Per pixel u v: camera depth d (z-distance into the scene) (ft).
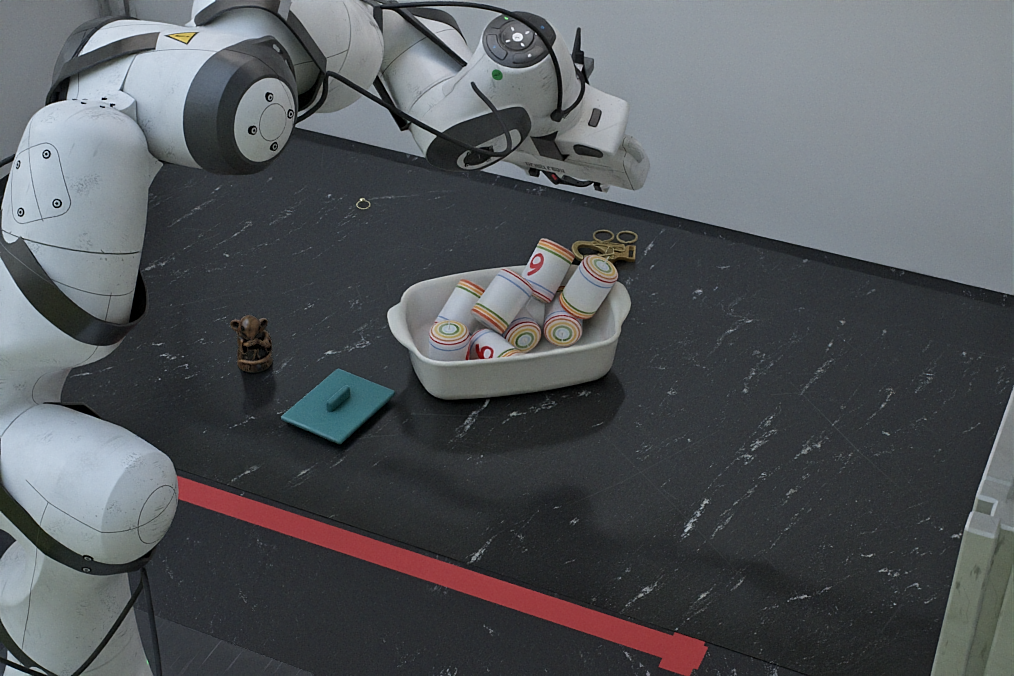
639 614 5.410
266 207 7.502
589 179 5.883
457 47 5.331
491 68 5.116
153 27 4.221
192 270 7.082
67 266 3.978
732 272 7.056
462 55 5.317
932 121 6.622
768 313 6.806
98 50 4.206
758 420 6.234
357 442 6.135
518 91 5.167
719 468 6.008
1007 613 2.529
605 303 6.543
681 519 5.785
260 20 4.293
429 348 6.313
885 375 6.460
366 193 7.600
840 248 7.152
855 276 7.027
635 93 7.156
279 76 4.115
